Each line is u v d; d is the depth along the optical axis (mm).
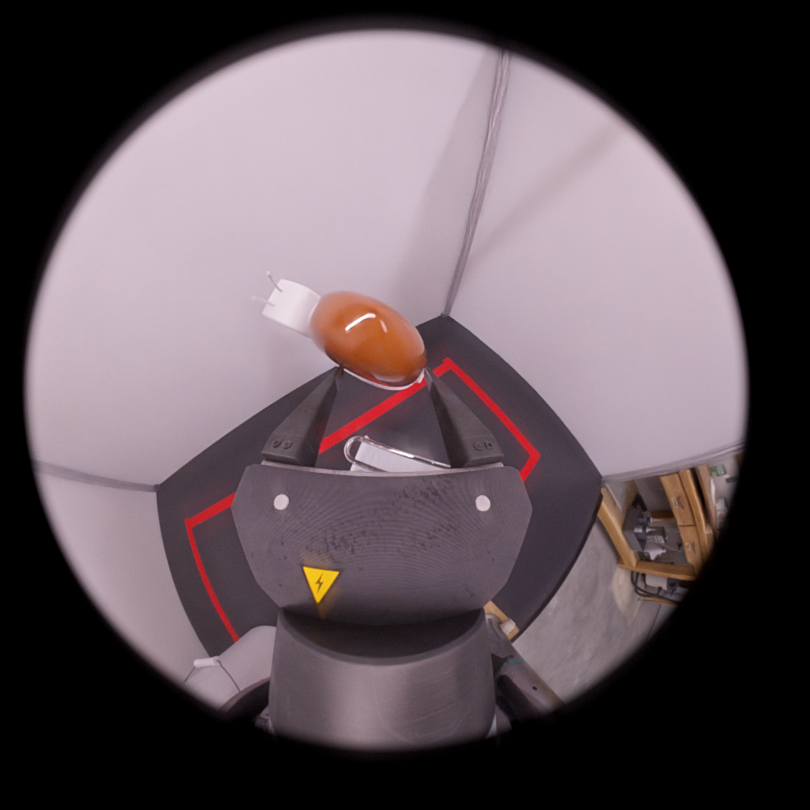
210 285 138
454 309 551
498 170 147
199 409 245
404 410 391
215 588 128
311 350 365
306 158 84
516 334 396
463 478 52
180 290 109
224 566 170
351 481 51
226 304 174
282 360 330
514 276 306
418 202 208
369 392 416
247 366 277
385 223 223
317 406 89
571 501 241
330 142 76
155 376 137
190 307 134
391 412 389
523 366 425
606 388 212
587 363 242
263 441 344
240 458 316
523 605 130
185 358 170
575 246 147
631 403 157
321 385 110
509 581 174
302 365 381
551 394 371
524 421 368
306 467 64
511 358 452
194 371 195
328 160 98
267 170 75
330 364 443
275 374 343
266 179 84
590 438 281
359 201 170
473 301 463
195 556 158
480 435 71
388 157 119
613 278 115
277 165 76
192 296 128
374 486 50
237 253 136
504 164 128
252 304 205
